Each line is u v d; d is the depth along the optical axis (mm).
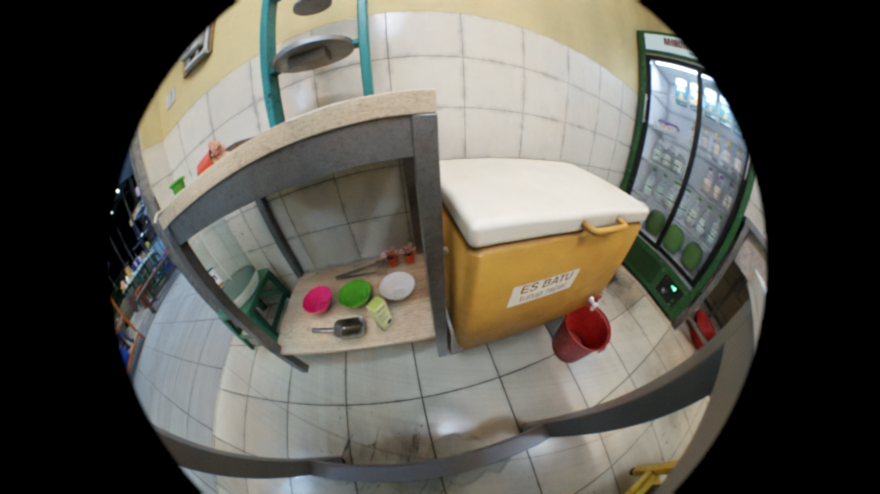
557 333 654
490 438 457
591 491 182
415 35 322
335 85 387
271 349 471
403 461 406
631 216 309
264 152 166
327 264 841
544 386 570
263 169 184
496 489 306
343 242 789
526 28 301
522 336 747
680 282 514
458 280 373
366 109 179
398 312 648
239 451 241
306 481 272
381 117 191
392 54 361
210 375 463
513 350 705
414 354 724
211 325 723
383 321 565
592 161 749
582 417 210
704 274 335
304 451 371
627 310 739
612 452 273
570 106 543
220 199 175
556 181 386
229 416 350
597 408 196
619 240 359
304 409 507
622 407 133
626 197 356
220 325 741
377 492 303
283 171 199
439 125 567
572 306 530
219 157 187
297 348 527
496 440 449
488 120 578
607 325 538
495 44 365
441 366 681
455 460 287
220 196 172
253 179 185
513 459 384
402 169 650
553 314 518
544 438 295
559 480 274
